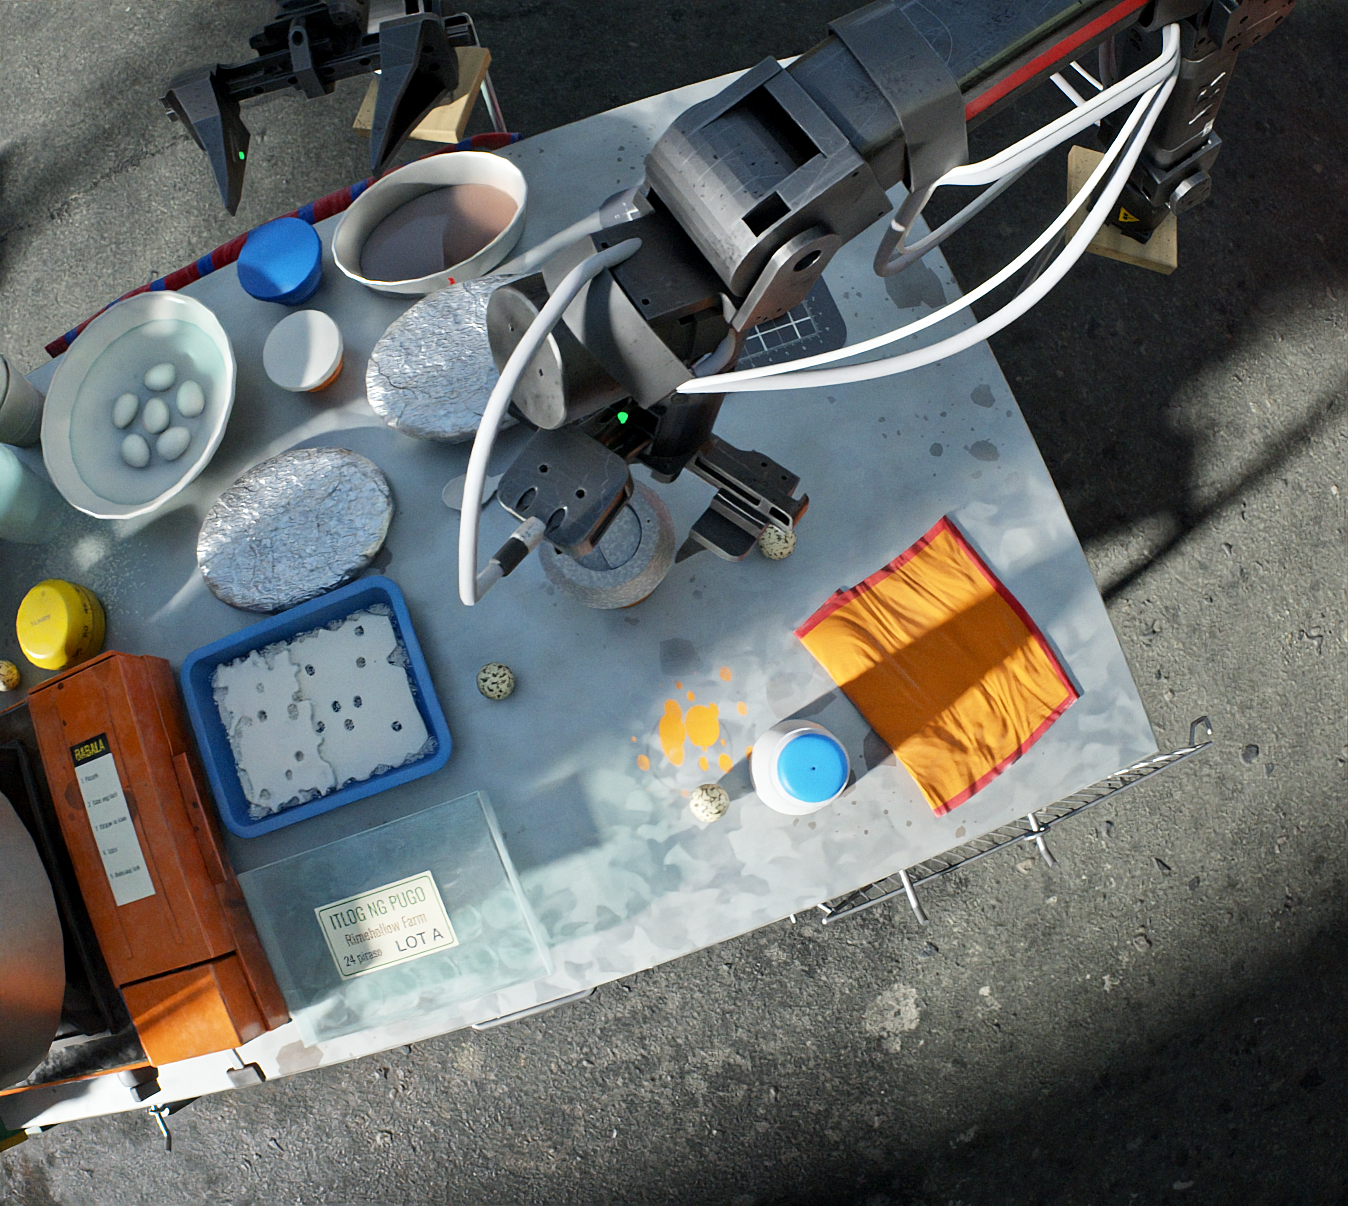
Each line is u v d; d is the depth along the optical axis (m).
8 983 0.476
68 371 0.668
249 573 0.686
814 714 0.681
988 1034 1.400
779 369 0.421
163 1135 1.375
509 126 1.629
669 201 0.380
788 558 0.697
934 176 0.380
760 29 1.657
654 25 1.660
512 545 0.440
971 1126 1.378
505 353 0.419
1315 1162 1.341
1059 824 1.447
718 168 0.357
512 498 0.452
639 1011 1.414
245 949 0.624
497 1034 1.409
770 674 0.686
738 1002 1.415
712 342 0.427
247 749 0.667
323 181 1.620
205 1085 0.642
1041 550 0.696
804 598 0.693
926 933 1.426
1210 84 0.463
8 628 0.696
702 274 0.402
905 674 0.680
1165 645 1.485
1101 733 0.677
